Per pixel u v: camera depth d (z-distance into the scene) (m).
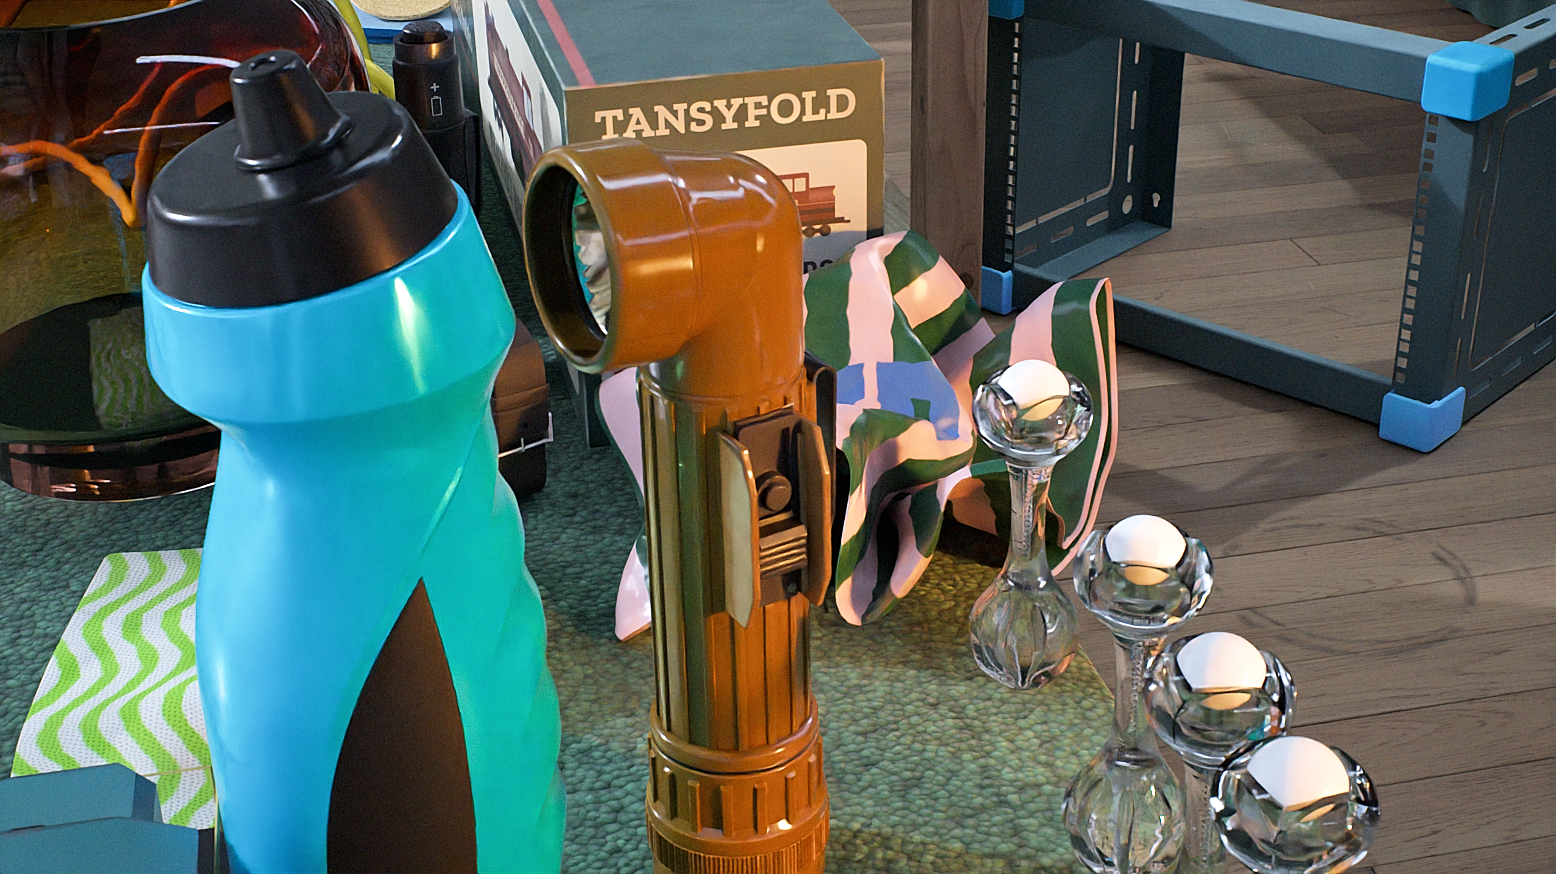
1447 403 1.993
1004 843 0.576
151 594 0.699
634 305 0.452
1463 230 1.913
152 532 0.739
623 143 0.464
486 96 1.031
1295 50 1.968
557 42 0.774
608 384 0.742
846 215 0.772
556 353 0.857
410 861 0.470
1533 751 1.578
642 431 0.505
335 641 0.443
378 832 0.464
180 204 0.416
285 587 0.440
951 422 0.726
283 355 0.412
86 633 0.678
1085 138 2.409
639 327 0.456
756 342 0.480
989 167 2.266
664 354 0.470
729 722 0.525
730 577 0.501
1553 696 1.642
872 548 0.696
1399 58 1.899
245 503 0.448
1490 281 1.993
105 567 0.716
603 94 0.730
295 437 0.420
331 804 0.459
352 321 0.412
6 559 0.725
